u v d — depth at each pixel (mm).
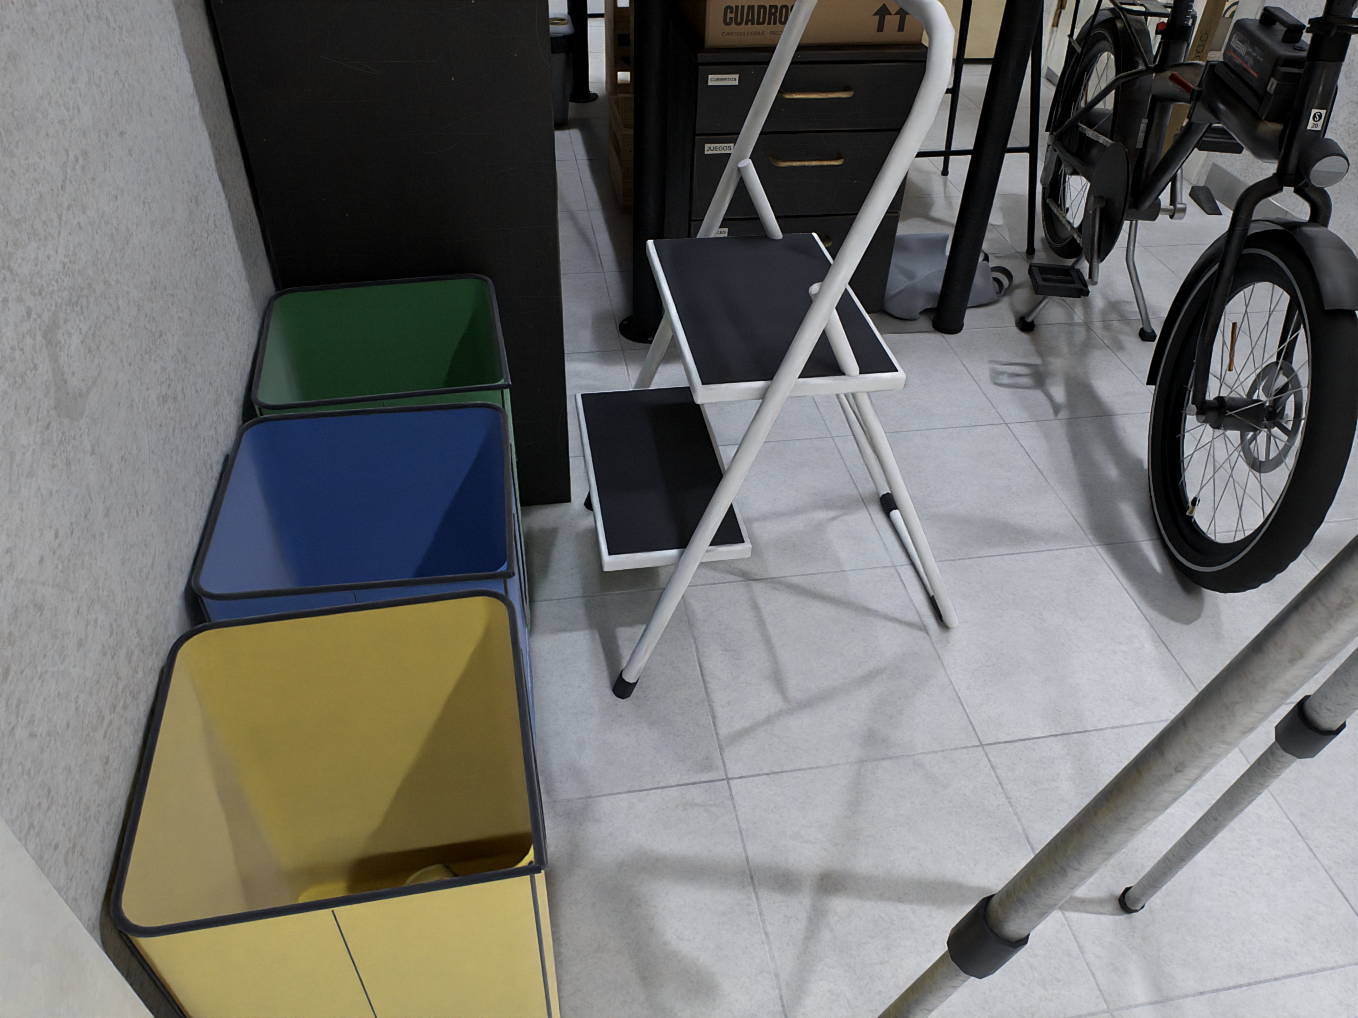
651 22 1584
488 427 1053
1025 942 548
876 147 1719
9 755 542
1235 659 419
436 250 1254
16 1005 455
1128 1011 988
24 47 629
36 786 568
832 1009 982
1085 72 2183
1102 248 1806
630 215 2400
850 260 912
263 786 925
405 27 1080
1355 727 1274
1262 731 1265
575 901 1060
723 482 1071
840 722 1255
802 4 1116
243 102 1100
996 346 1983
